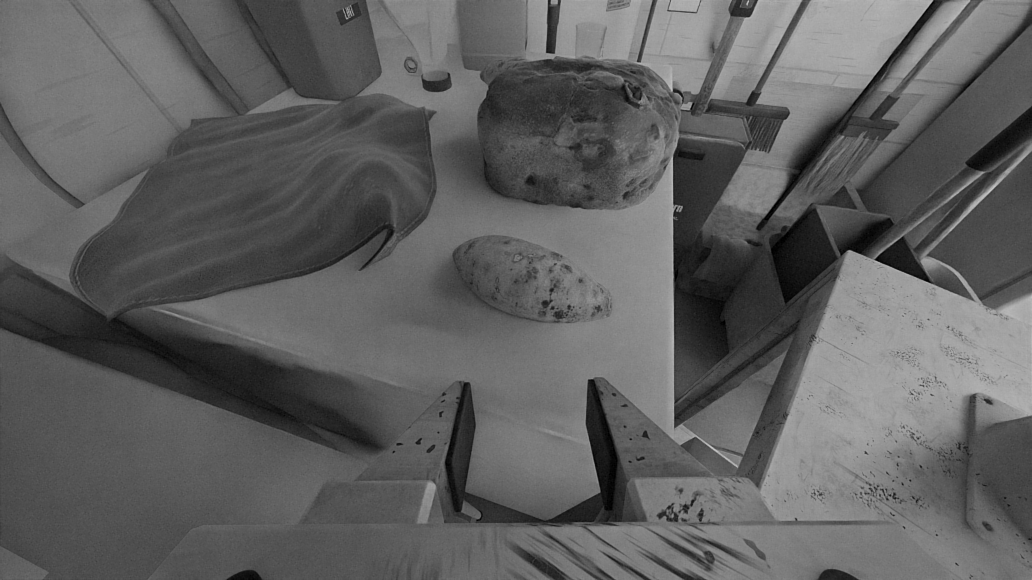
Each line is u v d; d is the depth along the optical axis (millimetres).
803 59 1130
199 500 177
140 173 335
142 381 220
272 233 267
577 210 297
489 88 254
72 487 181
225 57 424
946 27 986
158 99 371
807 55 1119
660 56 1237
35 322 296
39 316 323
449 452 84
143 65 354
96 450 192
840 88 1157
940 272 872
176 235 266
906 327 323
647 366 203
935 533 223
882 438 260
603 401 96
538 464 287
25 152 274
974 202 595
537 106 239
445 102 436
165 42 366
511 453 284
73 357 230
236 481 183
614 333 218
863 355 305
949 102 1107
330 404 370
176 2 368
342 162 273
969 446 255
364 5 423
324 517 65
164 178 315
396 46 576
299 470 186
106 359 251
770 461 250
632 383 197
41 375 221
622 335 217
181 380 255
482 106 251
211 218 281
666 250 266
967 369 296
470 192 314
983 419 264
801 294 444
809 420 269
